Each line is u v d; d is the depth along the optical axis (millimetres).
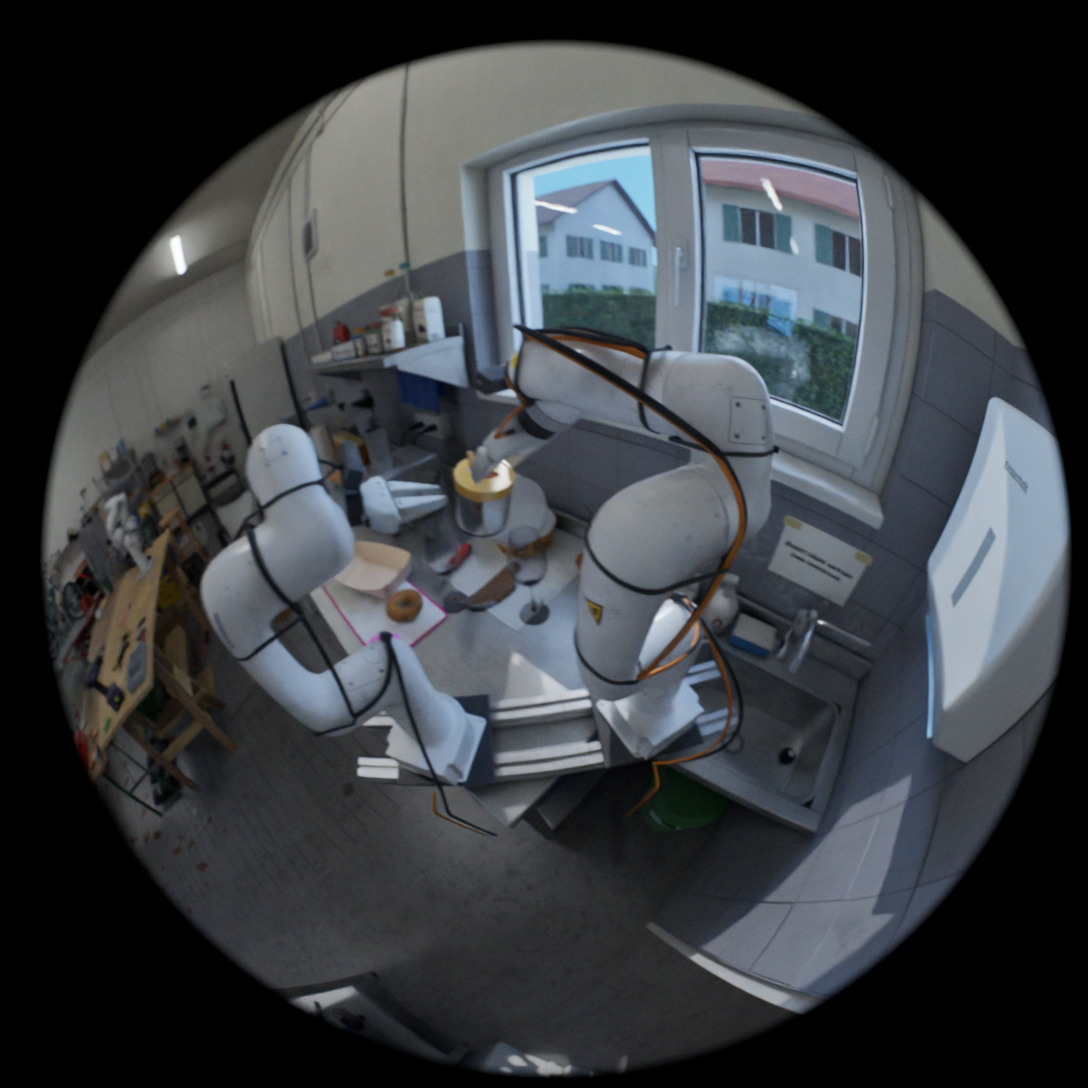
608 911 848
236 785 1059
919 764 237
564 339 285
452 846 1072
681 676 446
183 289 1672
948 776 156
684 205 409
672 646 299
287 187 872
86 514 1449
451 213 639
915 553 434
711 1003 378
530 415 439
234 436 3851
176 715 1030
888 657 526
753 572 754
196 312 2158
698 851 1000
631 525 225
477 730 579
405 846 1047
